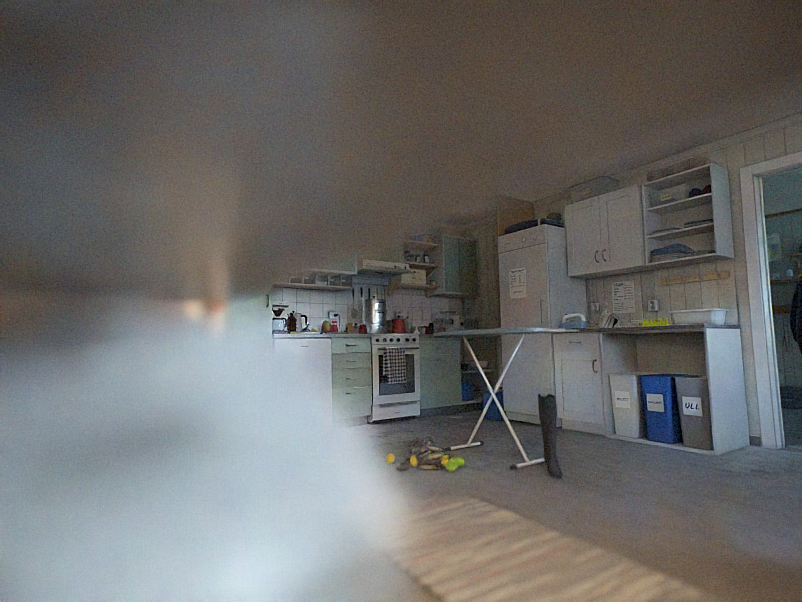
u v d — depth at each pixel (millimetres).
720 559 1685
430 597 1443
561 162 285
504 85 199
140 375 273
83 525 187
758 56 185
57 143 250
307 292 4838
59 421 230
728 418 3320
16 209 365
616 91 206
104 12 155
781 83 205
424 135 244
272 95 204
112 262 586
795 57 187
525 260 4488
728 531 1929
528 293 4444
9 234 441
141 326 318
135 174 294
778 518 2071
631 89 205
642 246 3893
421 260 5765
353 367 4436
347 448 322
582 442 3619
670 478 2660
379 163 281
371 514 289
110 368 276
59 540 181
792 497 2345
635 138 254
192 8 153
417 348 4796
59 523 185
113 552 183
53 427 225
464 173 299
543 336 4284
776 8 159
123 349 290
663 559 1683
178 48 172
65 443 217
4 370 273
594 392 3892
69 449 214
